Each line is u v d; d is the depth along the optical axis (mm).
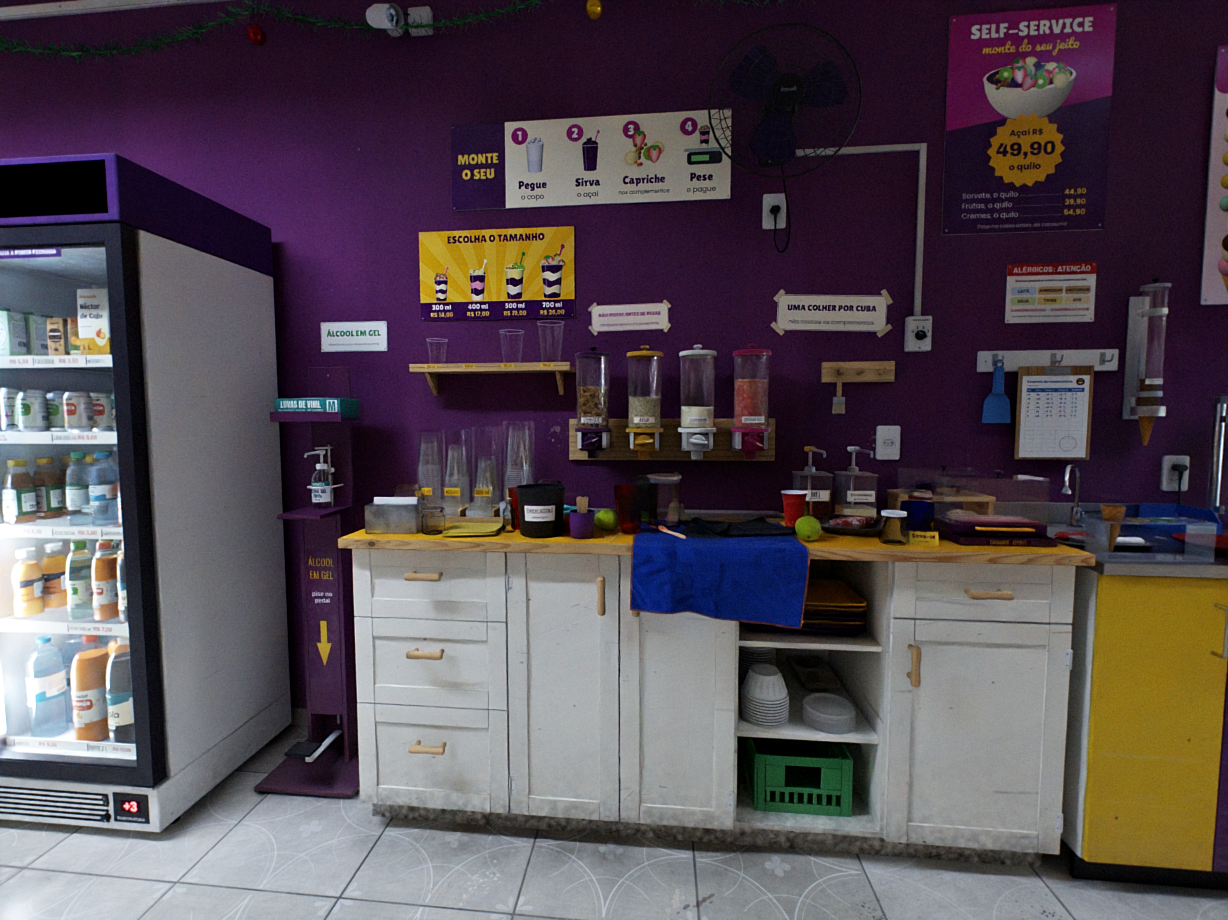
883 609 1529
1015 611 1456
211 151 2168
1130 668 1416
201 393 1794
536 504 1588
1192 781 1418
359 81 2088
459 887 1498
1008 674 1474
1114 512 1424
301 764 1990
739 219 1976
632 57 1978
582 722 1608
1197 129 1807
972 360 1926
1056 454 1886
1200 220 1824
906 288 1933
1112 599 1409
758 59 1674
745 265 1985
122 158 1527
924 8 1868
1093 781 1444
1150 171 1829
